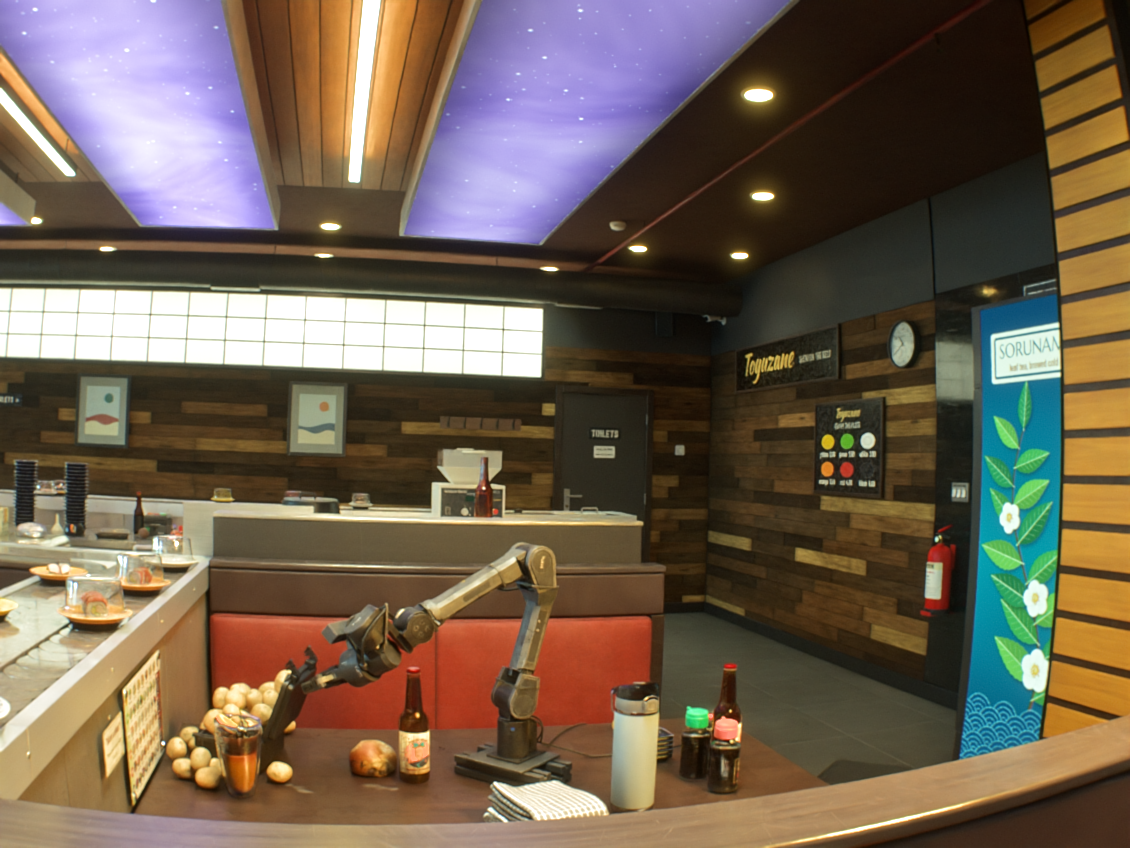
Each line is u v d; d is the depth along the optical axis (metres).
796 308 6.635
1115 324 2.246
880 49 3.130
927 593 4.618
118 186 4.115
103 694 1.220
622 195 5.384
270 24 3.039
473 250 6.978
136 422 6.982
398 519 2.641
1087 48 2.272
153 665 1.604
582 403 7.883
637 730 1.508
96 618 1.402
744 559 7.347
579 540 2.774
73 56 2.572
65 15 2.273
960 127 3.822
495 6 2.448
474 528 2.698
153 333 6.996
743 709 4.758
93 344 6.861
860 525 5.649
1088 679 2.248
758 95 3.695
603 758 1.845
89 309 6.862
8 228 5.857
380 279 6.862
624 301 7.358
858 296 5.773
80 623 1.409
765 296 7.155
